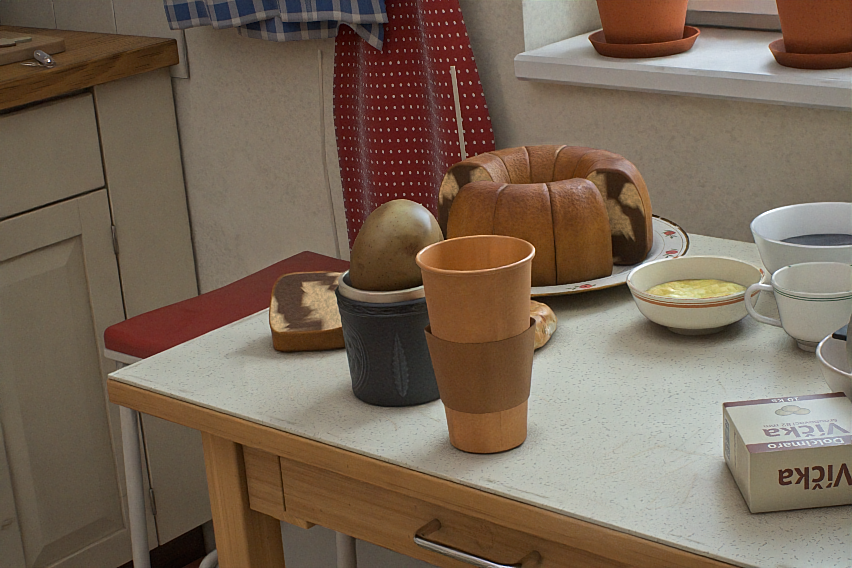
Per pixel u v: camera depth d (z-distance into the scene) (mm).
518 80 2025
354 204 2268
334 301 1504
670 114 1892
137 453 2047
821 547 1072
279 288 1523
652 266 1516
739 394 1324
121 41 2434
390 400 1352
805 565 1051
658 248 1637
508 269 1196
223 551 1508
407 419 1328
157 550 2670
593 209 1558
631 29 1898
